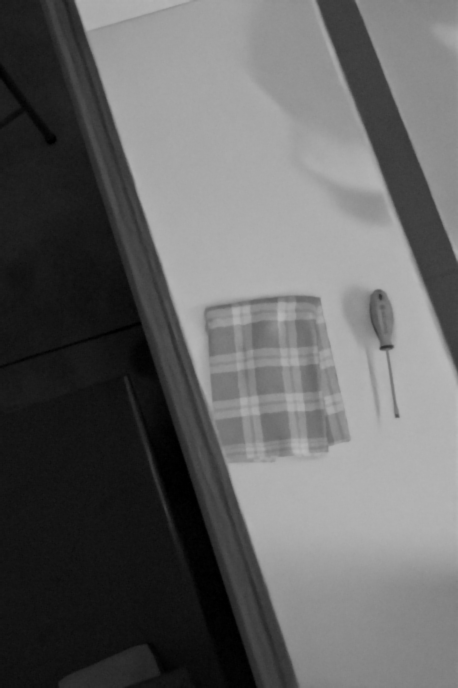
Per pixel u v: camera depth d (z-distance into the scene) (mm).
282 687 900
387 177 985
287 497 1901
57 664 1871
